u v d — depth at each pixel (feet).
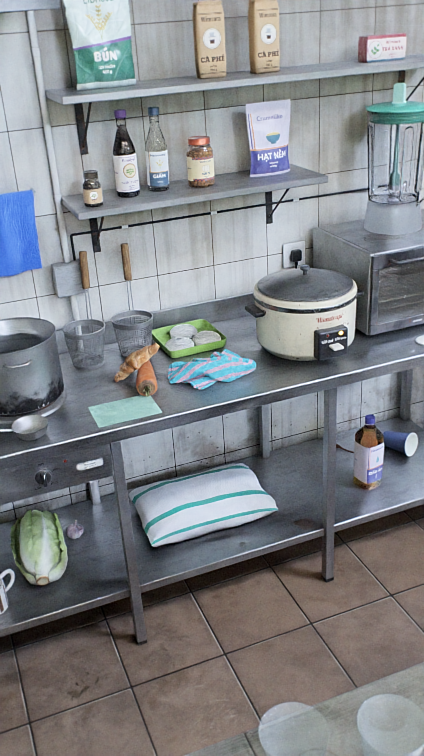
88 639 7.825
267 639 7.692
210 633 7.799
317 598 8.163
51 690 7.262
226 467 8.692
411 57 7.798
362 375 7.260
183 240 8.026
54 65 6.867
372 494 8.593
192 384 7.045
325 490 7.855
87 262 7.490
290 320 7.124
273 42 7.045
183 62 7.282
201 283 8.310
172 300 8.262
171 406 6.787
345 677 7.198
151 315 7.743
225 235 8.184
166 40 7.141
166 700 7.079
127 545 7.135
